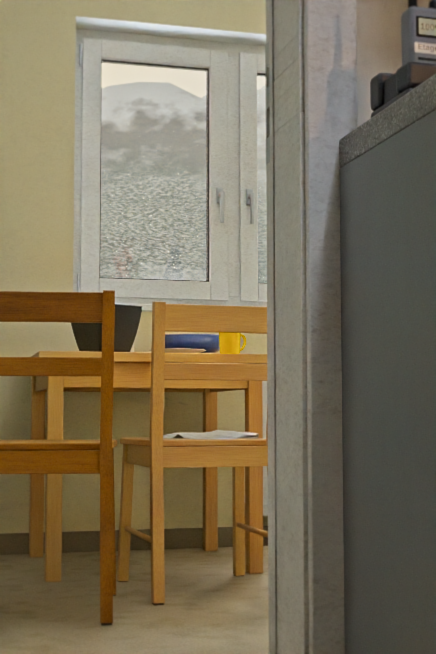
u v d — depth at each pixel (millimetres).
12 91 4161
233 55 4554
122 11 4305
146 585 3281
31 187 4150
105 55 4385
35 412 3970
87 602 2985
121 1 4307
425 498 1124
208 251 4459
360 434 1300
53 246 4154
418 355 1147
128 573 3352
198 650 2376
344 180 1369
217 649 2386
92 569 3621
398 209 1205
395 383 1203
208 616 2776
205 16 4396
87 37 4392
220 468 4256
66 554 4010
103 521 2707
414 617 1144
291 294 1413
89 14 4268
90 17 4268
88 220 4310
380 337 1247
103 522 2706
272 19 1514
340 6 1407
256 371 3112
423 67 1233
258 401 3575
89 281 4291
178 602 2983
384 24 1437
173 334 3912
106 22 4319
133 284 4337
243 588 3222
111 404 2744
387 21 1438
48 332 4121
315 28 1395
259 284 4479
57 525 3368
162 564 2961
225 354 3522
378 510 1242
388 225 1231
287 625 1401
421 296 1143
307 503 1354
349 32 1407
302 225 1383
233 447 3102
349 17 1409
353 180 1339
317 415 1352
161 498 2996
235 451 3103
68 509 4086
